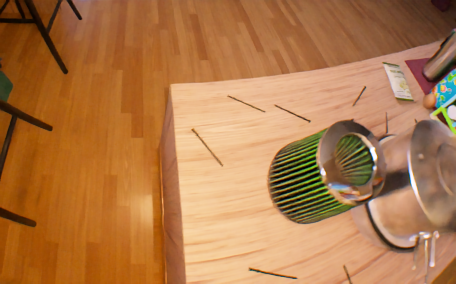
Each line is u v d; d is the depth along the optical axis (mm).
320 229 204
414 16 1373
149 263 455
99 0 1531
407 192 129
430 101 296
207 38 1268
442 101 284
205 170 320
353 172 192
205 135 371
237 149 345
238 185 293
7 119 844
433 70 349
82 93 987
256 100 422
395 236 116
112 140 819
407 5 1510
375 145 184
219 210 264
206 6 1492
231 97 427
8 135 583
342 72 454
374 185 145
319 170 186
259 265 182
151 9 1464
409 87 377
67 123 865
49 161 726
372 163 170
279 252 192
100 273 419
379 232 138
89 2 1513
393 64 431
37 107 911
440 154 129
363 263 128
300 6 1497
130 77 1066
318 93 418
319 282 133
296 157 241
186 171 320
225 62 1133
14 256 415
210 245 220
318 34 1268
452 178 92
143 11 1448
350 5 1508
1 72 901
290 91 431
